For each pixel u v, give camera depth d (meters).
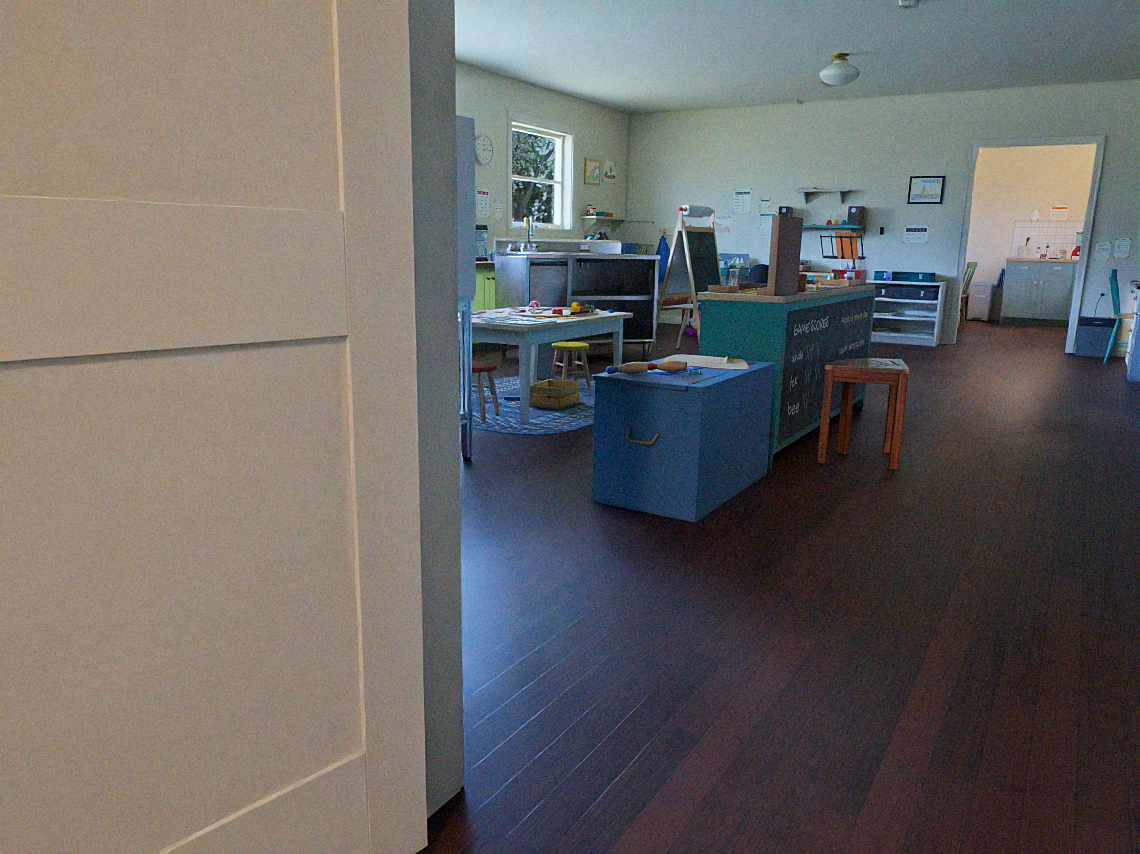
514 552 2.702
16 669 0.878
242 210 0.968
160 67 0.885
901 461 3.973
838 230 9.451
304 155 1.021
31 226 0.816
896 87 8.451
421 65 1.196
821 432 3.851
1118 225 8.087
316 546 1.125
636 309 7.475
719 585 2.475
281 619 1.104
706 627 2.201
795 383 3.873
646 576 2.530
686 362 3.225
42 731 0.907
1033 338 9.825
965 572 2.616
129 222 0.880
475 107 7.976
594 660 2.014
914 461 3.979
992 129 8.491
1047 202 11.680
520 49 7.140
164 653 0.994
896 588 2.481
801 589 2.459
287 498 1.081
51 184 0.829
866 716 1.798
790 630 2.194
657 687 1.897
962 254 8.826
